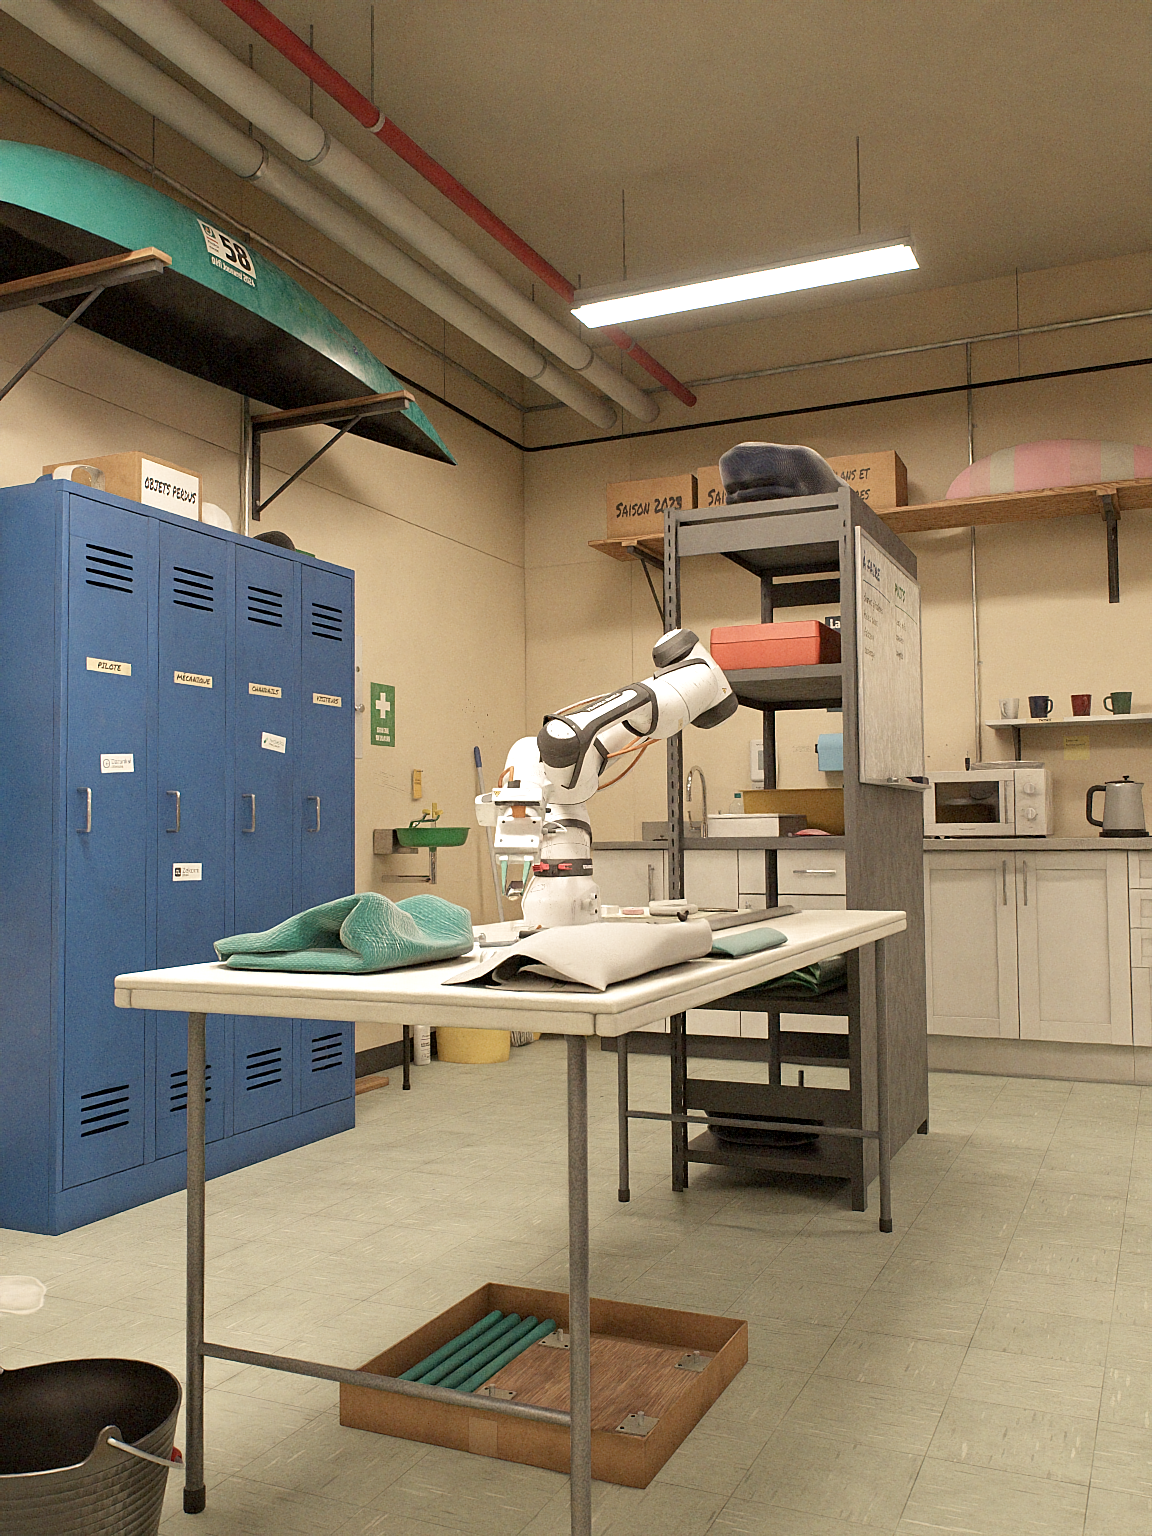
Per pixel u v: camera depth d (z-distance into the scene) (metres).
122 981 1.820
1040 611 5.510
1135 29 3.900
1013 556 5.564
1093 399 5.457
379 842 5.211
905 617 3.891
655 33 3.898
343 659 4.223
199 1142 1.840
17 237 3.513
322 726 4.108
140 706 3.385
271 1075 3.829
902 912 3.120
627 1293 2.665
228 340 4.279
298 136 3.709
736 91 4.206
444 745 5.756
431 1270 2.818
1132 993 4.763
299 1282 2.749
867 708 3.368
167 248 3.388
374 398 4.378
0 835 3.208
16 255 3.525
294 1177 3.599
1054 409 5.519
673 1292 2.669
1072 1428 2.045
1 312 3.620
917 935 3.990
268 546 3.887
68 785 3.157
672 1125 3.437
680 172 4.718
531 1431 1.941
